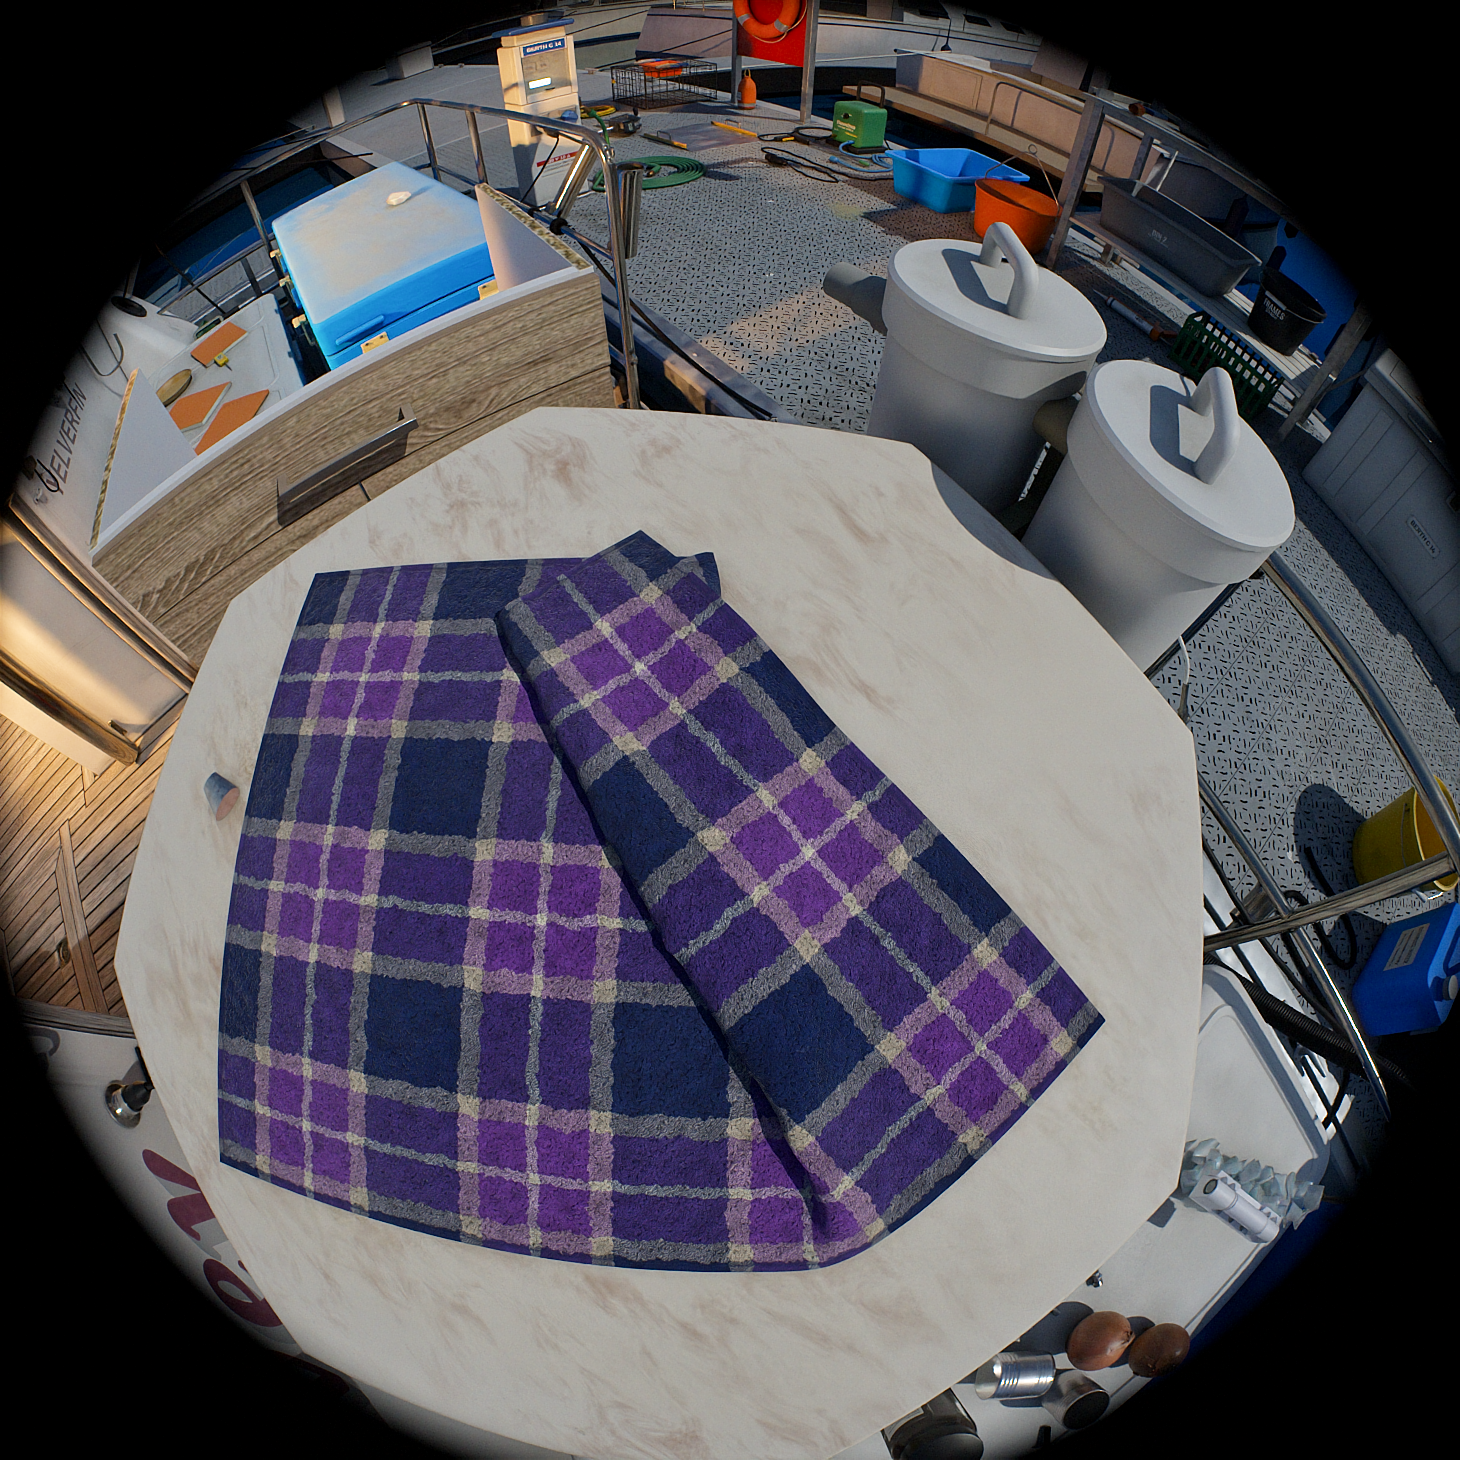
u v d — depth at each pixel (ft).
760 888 1.118
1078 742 1.301
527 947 1.119
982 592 1.437
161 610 1.737
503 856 1.181
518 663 1.333
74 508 2.662
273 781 1.220
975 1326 0.844
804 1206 0.948
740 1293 0.891
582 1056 1.047
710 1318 0.868
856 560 1.460
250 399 3.489
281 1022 1.027
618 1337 0.844
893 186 7.693
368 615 1.380
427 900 1.142
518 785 1.233
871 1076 1.037
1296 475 5.480
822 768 1.248
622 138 8.705
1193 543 1.161
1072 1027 1.063
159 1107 1.555
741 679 1.271
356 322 3.237
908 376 1.590
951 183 6.697
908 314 1.405
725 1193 0.958
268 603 1.418
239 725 1.287
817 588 1.428
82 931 3.333
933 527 1.506
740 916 1.096
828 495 1.535
